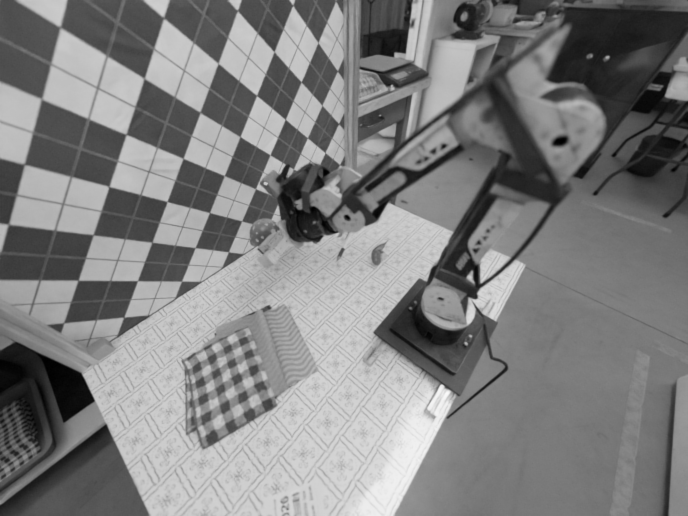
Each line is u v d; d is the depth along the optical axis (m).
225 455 0.424
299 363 0.512
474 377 1.179
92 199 0.422
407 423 0.451
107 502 0.915
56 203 0.393
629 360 1.226
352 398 0.478
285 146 0.656
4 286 0.394
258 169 0.628
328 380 0.499
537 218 1.926
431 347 0.498
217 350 0.512
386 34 4.484
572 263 1.630
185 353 0.538
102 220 0.445
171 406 0.472
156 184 0.480
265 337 0.526
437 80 2.199
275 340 0.540
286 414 0.462
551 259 1.654
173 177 0.496
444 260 0.377
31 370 1.022
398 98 1.095
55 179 0.380
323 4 0.557
